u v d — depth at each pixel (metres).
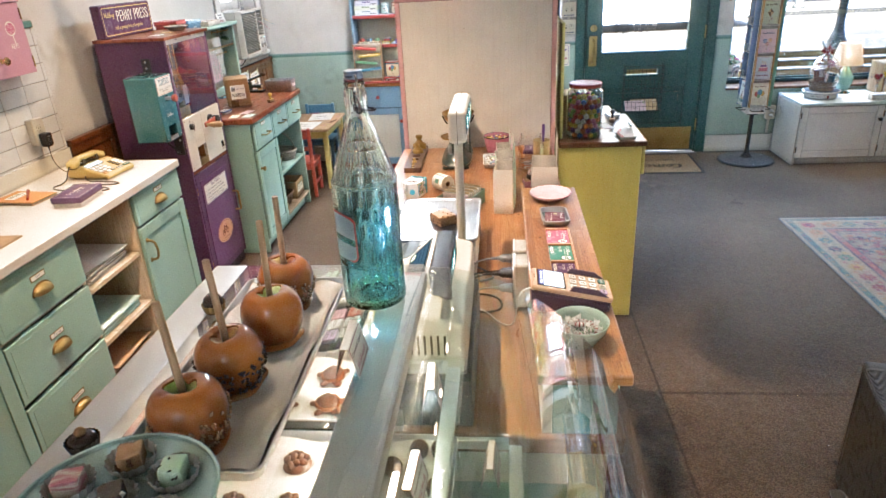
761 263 3.790
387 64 5.683
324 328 0.816
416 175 2.639
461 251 1.401
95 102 3.407
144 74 3.222
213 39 4.804
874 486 1.846
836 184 4.950
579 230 1.683
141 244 2.879
